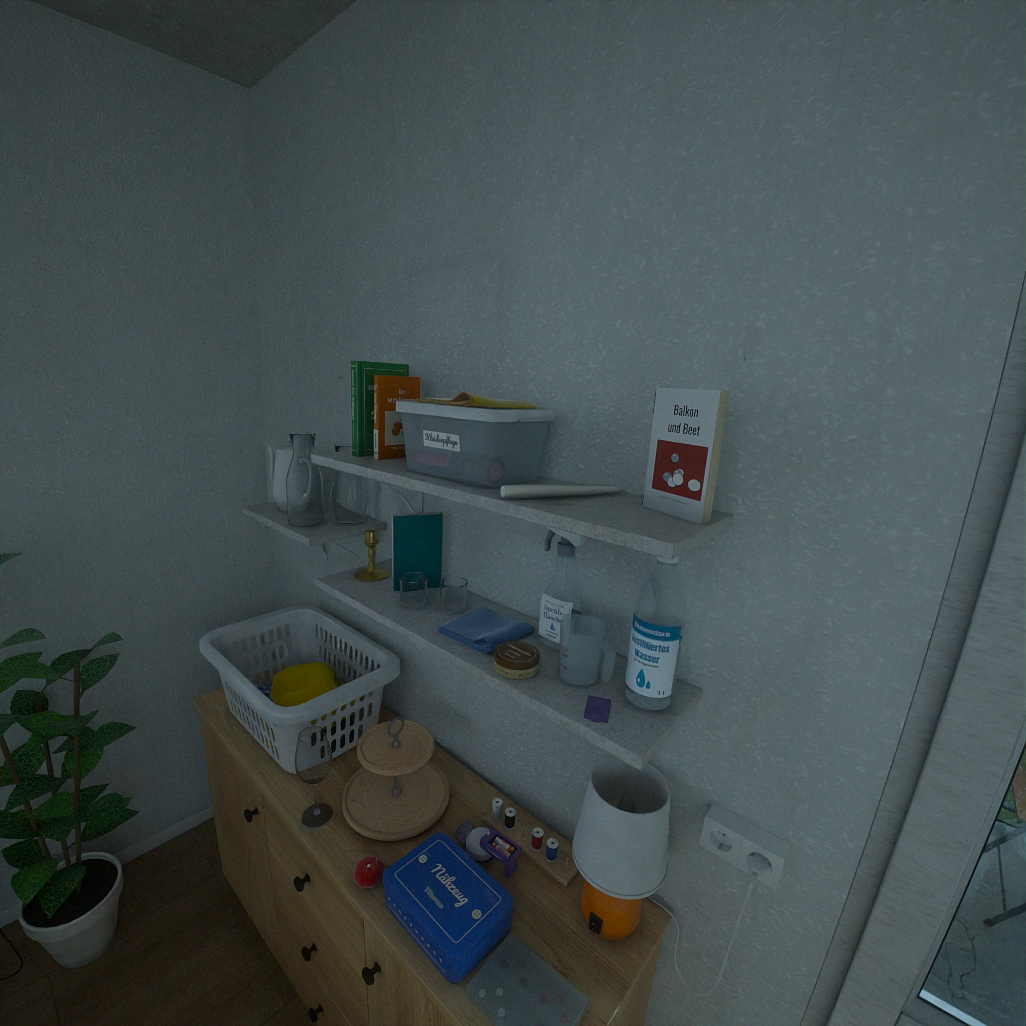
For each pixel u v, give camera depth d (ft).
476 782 4.202
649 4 2.478
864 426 2.179
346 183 4.376
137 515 5.346
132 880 5.667
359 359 4.628
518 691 2.764
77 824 4.615
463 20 3.269
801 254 2.234
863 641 2.302
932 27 1.800
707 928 3.077
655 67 2.515
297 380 5.458
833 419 2.255
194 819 6.447
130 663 5.562
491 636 3.148
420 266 3.905
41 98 4.085
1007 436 1.866
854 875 2.463
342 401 4.921
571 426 3.206
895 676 2.233
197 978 4.743
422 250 3.863
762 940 2.840
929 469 2.047
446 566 4.240
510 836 3.644
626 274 2.806
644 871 2.717
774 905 2.764
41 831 4.405
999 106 1.721
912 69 1.865
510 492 2.631
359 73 4.048
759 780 2.727
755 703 2.684
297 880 3.658
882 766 2.315
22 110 4.014
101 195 4.557
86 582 5.102
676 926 3.115
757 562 2.574
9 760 4.165
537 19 2.909
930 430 2.025
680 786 3.065
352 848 3.520
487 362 3.594
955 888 2.123
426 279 3.882
